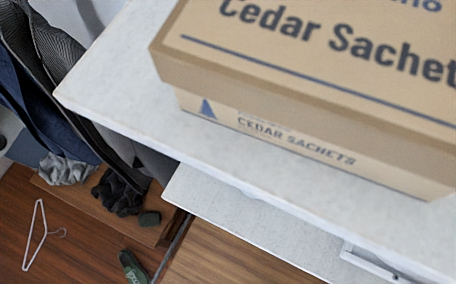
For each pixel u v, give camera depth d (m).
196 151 0.185
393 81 0.131
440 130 0.122
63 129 0.850
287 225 0.469
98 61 0.212
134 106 0.198
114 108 0.197
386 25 0.143
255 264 0.829
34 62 0.461
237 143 0.187
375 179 0.168
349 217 0.169
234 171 0.180
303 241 0.460
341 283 0.437
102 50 0.216
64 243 1.683
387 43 0.139
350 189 0.175
